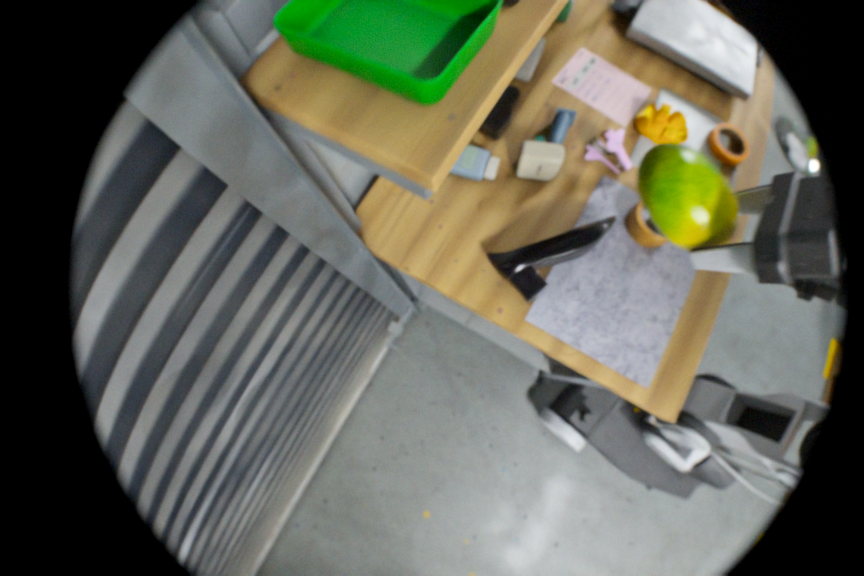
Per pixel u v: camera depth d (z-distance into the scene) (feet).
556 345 2.054
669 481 3.896
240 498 2.565
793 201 0.788
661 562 4.155
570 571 4.167
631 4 2.470
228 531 2.684
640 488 4.388
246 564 3.690
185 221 1.018
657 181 0.953
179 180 0.941
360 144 0.874
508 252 2.022
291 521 4.310
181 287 1.140
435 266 2.159
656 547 4.206
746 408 2.390
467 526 4.312
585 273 2.141
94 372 0.892
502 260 1.989
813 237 0.691
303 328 2.199
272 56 0.938
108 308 0.881
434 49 0.921
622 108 2.408
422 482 4.435
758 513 4.235
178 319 1.183
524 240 2.193
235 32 0.853
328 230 1.739
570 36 2.561
